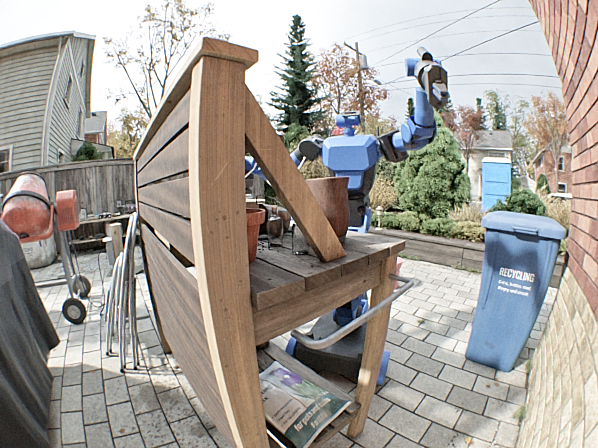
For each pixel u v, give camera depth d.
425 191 4.644
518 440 0.434
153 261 0.890
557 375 0.429
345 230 0.635
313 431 0.611
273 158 0.384
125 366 1.119
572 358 0.360
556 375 0.435
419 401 0.942
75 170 3.411
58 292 1.919
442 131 4.448
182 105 0.375
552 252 0.730
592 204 0.445
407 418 0.850
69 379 0.854
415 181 4.854
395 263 0.679
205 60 0.265
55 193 3.172
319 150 1.200
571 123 0.606
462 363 1.140
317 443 0.616
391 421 0.854
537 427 0.346
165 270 0.658
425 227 3.662
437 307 1.907
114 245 1.649
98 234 3.736
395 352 1.395
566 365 0.389
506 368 0.922
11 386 0.301
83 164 3.498
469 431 0.646
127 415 0.783
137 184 1.177
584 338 0.323
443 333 1.509
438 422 0.770
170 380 1.122
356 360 1.129
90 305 1.811
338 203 0.607
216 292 0.326
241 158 0.327
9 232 0.687
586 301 0.400
